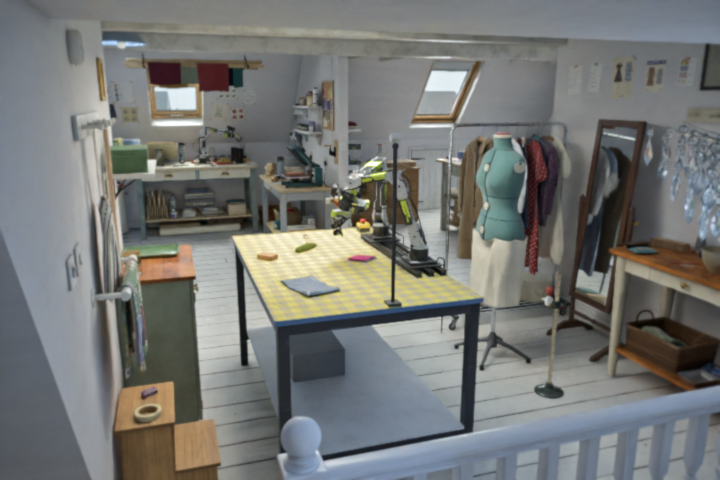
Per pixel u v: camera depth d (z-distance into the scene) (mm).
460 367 3779
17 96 1202
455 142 9020
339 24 1754
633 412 1437
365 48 5649
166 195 7884
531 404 3322
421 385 3048
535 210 4346
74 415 1547
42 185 1374
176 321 2859
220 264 6118
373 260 3100
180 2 1353
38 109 1394
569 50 4483
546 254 4580
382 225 3396
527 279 4658
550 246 4509
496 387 3517
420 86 7972
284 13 1527
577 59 4405
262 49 5359
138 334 2150
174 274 2840
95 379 1959
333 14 1545
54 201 1500
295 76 7338
